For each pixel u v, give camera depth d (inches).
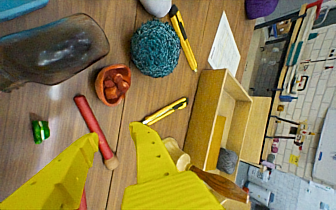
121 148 8.31
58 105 5.85
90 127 6.47
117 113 7.75
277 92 64.41
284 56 65.31
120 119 7.96
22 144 5.36
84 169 2.65
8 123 5.05
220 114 18.00
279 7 113.51
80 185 2.40
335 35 72.05
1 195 5.31
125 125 8.24
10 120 5.07
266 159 69.04
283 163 78.96
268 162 62.86
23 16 4.96
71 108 6.17
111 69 6.34
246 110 20.23
